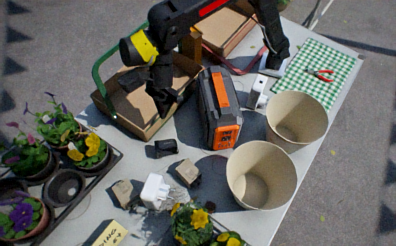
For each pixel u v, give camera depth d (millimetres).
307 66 1021
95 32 2000
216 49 954
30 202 629
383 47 2147
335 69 1023
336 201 1484
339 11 2340
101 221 696
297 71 1004
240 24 1111
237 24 1110
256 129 868
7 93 1681
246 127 870
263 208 690
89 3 2158
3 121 1583
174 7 563
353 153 1643
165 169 778
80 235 676
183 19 560
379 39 2192
